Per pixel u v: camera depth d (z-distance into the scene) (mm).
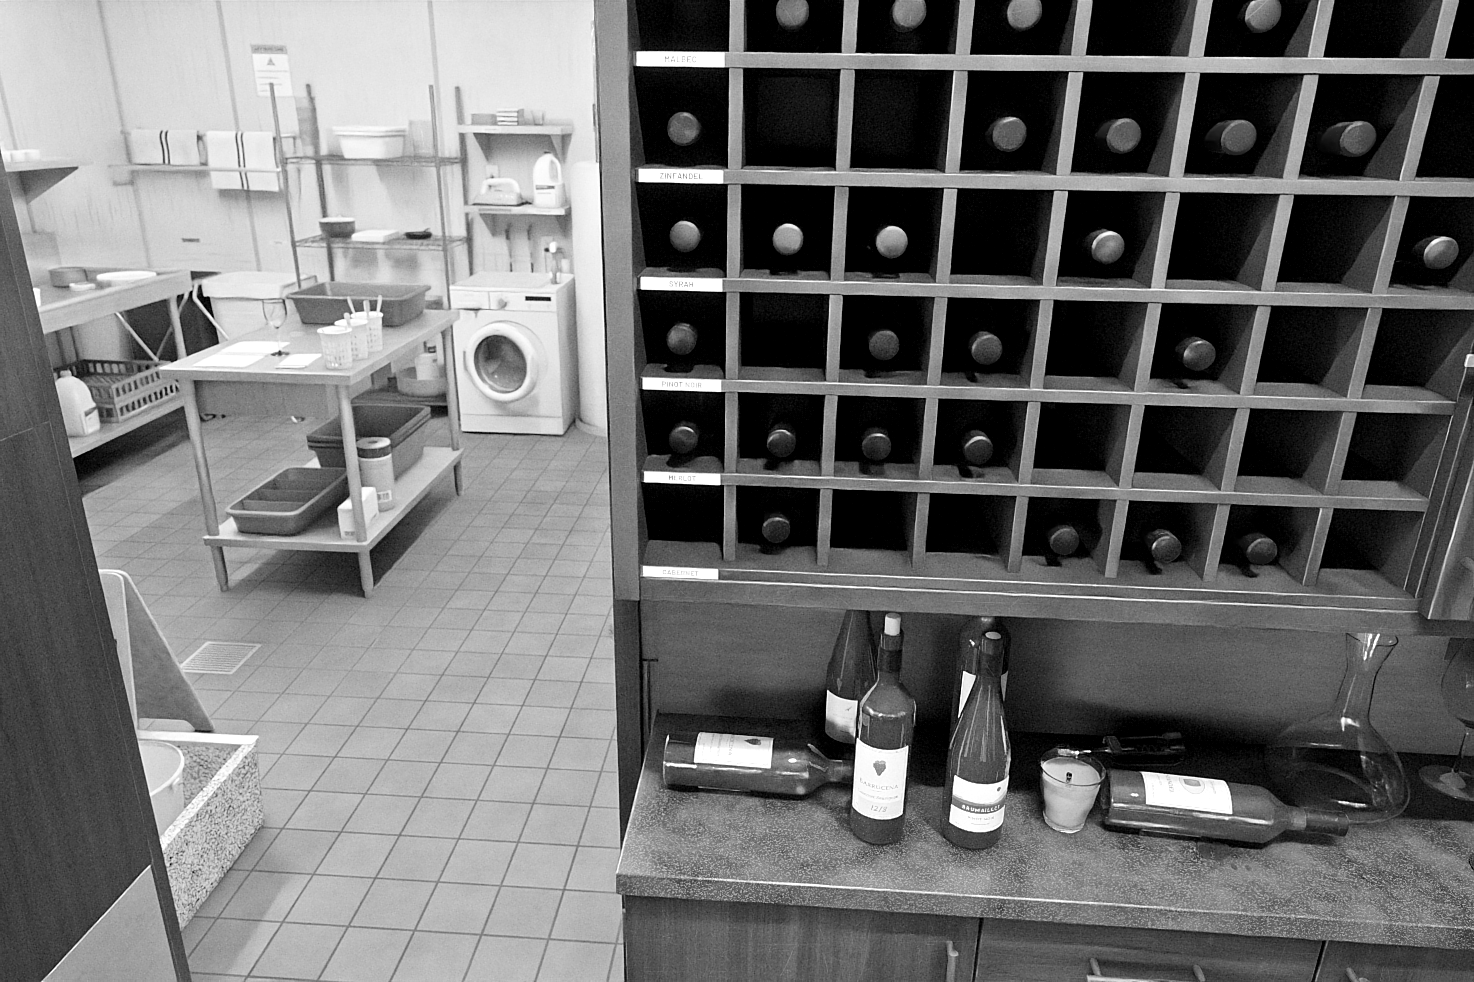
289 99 5909
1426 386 1099
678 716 1606
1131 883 1275
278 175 5964
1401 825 1387
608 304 1049
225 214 6174
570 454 5575
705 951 1339
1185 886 1271
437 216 6087
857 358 1193
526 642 3627
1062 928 1285
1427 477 1091
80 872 1738
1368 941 1232
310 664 3466
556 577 4127
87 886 1756
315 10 5728
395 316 4327
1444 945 1226
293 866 2555
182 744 2626
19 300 1546
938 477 1130
